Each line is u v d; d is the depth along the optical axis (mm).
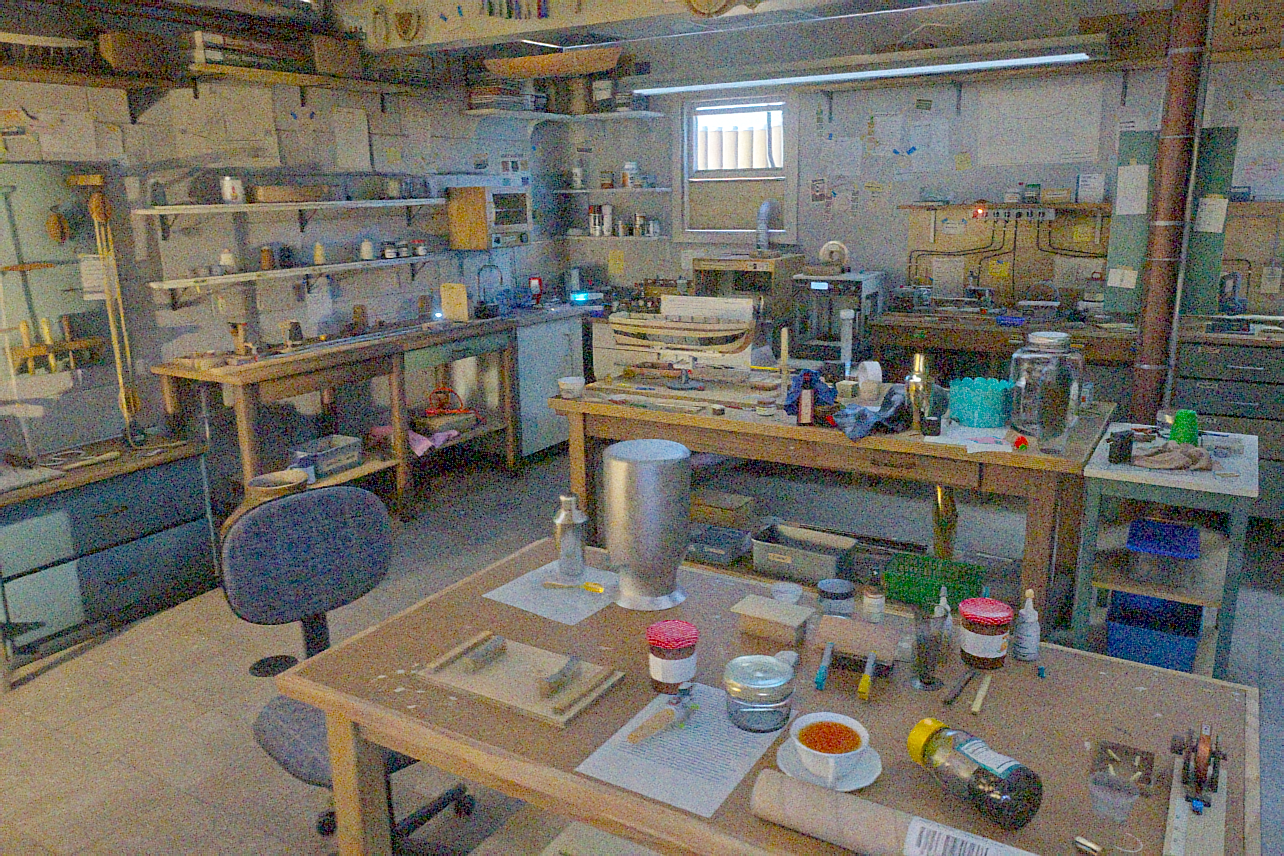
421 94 4967
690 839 1230
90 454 3664
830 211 5453
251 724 2910
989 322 4613
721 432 3242
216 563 3875
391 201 4831
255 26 4269
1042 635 2812
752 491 5001
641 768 1348
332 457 4316
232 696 3074
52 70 3337
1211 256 3029
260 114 4331
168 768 2698
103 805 2543
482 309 5067
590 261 6378
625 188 5960
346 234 4821
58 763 2736
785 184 5560
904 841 1120
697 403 3333
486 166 5642
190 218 4104
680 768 1346
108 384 3883
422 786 2589
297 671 1642
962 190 5065
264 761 2720
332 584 2229
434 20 4236
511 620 1817
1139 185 3087
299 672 1638
